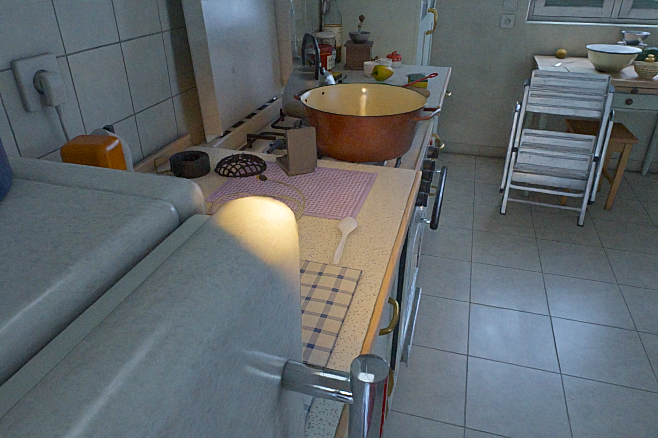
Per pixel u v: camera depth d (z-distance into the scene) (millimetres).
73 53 862
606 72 2718
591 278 2255
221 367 194
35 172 294
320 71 1382
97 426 142
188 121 1255
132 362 163
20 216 245
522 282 2227
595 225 2696
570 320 1996
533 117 3392
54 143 847
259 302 226
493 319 2002
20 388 166
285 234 258
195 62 1137
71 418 142
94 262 213
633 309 2059
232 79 1331
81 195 267
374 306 682
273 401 269
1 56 729
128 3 979
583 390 1677
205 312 191
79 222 240
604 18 3059
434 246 2499
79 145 753
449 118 3559
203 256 217
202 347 182
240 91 1384
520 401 1635
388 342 1297
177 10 1143
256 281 225
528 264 2356
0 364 169
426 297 2128
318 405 530
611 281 2235
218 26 1233
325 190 1005
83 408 146
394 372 1471
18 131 775
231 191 1000
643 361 1796
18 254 215
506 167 2728
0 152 265
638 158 3328
